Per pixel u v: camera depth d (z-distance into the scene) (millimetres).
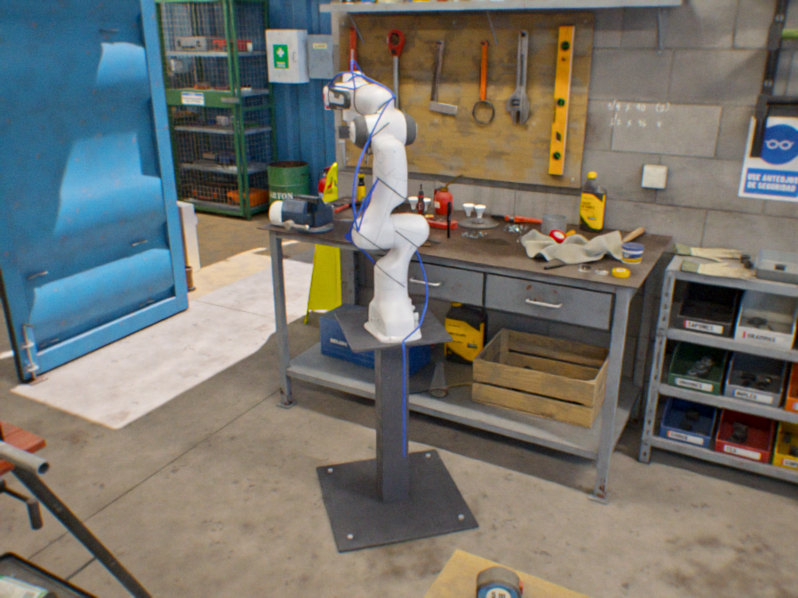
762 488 2739
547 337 3116
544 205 3113
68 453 2983
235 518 2581
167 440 3075
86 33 3590
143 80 3907
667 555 2392
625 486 2754
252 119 6830
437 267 2698
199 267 5258
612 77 2812
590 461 2914
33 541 2468
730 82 2617
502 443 3044
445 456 2952
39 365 3634
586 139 2937
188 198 7530
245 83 6780
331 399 3412
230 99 6216
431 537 2481
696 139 2732
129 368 3734
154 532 2511
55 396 3450
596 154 2936
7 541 2469
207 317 4396
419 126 3268
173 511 2620
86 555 2402
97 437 3100
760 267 2623
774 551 2408
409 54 3181
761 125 2605
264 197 6847
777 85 2548
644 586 2259
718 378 2820
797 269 2600
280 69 6305
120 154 3897
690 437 2794
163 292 4349
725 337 2616
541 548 2426
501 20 2935
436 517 2563
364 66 3310
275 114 6678
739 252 2760
